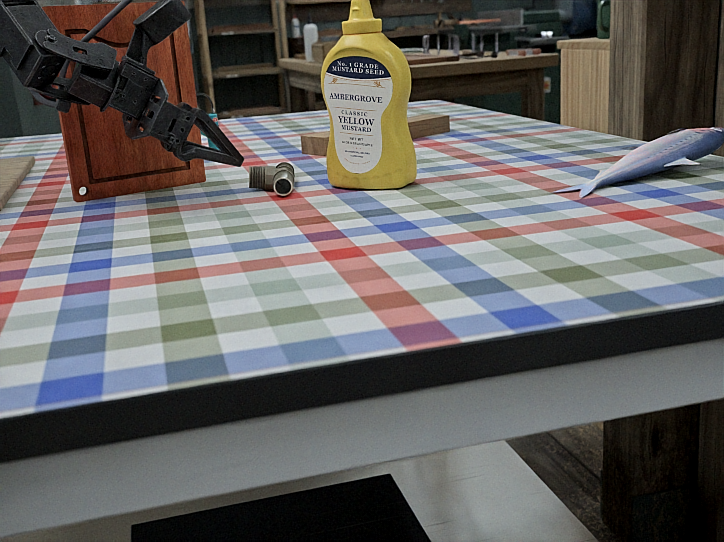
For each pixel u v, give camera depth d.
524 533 1.265
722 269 0.558
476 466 1.459
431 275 0.587
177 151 0.843
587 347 0.486
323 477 1.457
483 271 0.588
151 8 0.847
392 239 0.690
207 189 0.963
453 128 1.339
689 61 1.373
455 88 3.318
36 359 0.481
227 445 0.455
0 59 4.399
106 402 0.422
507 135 1.223
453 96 3.324
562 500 1.769
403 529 1.098
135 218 0.835
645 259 0.590
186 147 0.861
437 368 0.464
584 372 0.501
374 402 0.471
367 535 1.091
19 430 0.414
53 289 0.614
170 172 0.985
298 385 0.446
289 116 1.680
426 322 0.497
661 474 1.574
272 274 0.615
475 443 0.495
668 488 1.587
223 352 0.472
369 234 0.711
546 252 0.623
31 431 0.415
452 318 0.501
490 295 0.537
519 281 0.561
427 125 1.267
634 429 1.532
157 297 0.579
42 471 0.432
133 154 0.957
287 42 8.802
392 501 1.163
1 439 0.413
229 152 0.882
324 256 0.653
